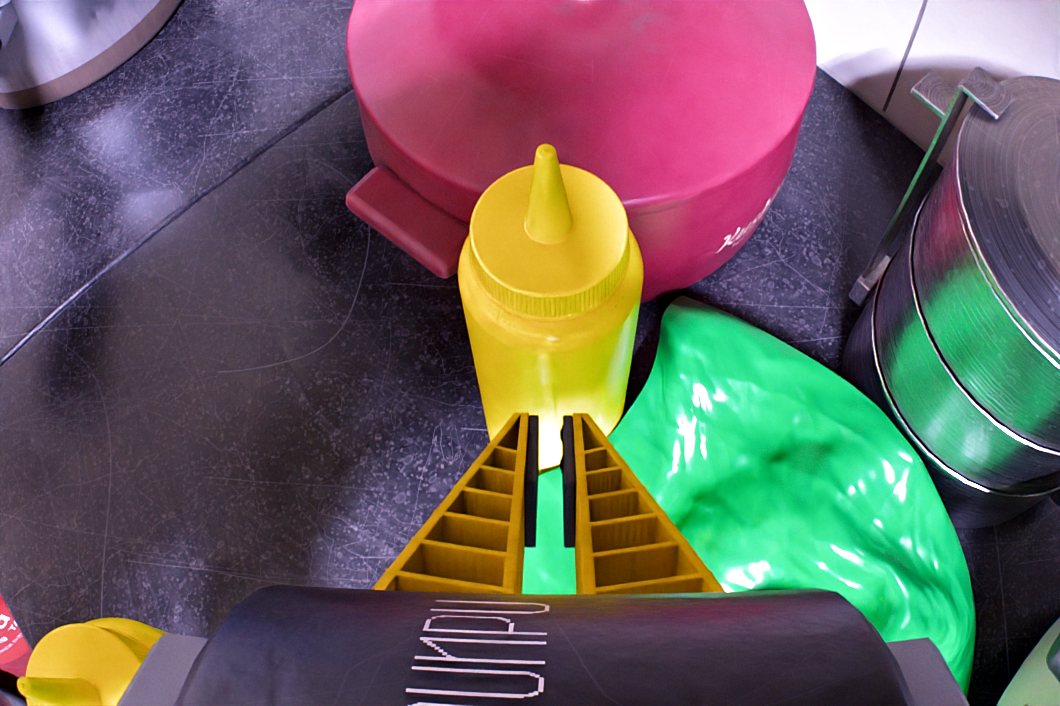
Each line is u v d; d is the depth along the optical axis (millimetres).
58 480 390
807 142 456
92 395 409
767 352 372
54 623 360
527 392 287
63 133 483
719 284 422
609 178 333
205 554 375
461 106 343
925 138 451
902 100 447
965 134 264
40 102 486
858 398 346
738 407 370
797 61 357
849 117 463
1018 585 352
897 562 311
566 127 335
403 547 374
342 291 427
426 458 391
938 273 279
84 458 395
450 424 397
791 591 51
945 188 275
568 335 255
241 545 376
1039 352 237
